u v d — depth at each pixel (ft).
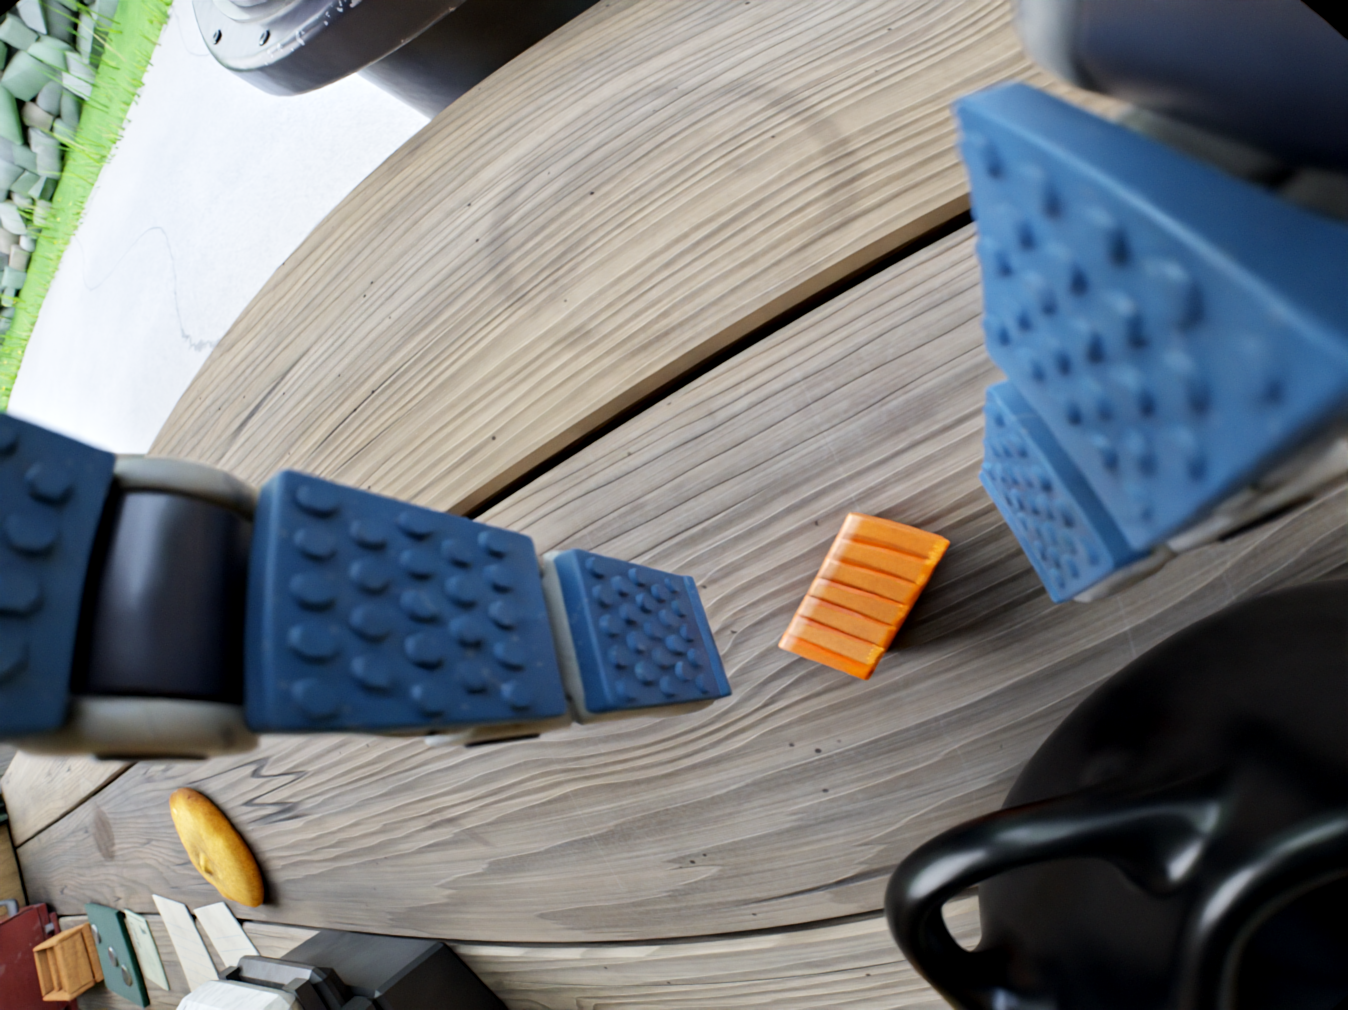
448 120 0.422
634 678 0.189
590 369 0.369
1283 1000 0.193
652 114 0.343
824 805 0.321
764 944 0.339
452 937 0.479
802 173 0.306
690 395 0.345
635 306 0.355
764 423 0.328
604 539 0.373
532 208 0.385
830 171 0.299
